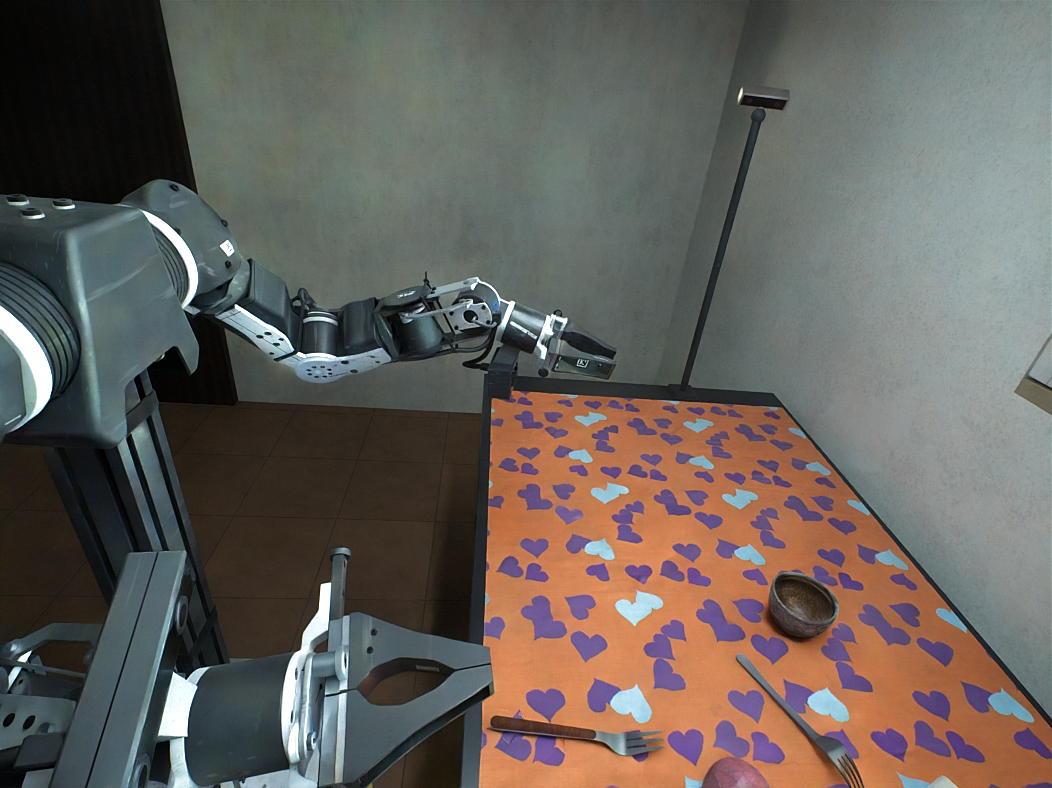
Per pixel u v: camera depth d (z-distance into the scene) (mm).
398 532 1834
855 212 1228
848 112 1271
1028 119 846
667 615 800
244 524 1791
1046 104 820
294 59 1785
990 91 913
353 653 305
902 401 1064
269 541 1741
